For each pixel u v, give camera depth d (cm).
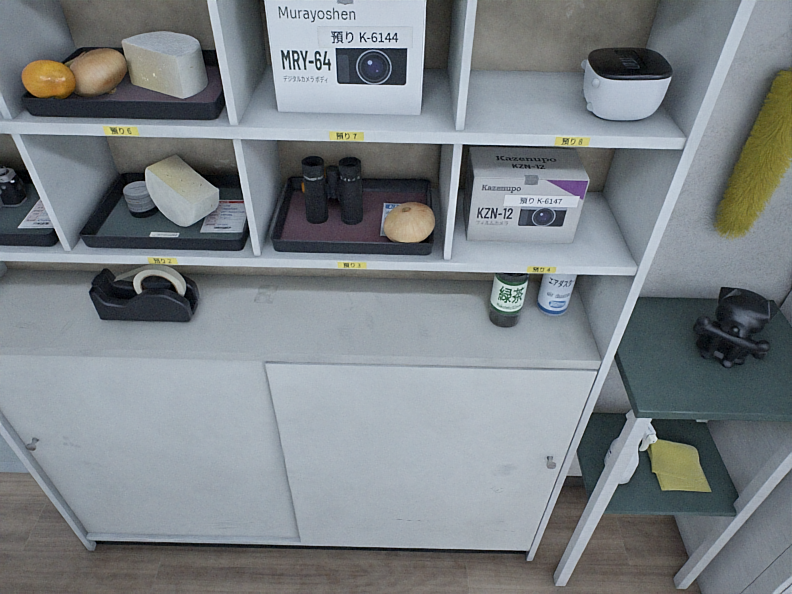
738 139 110.1
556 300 121.3
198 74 89.1
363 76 83.6
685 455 149.4
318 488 148.8
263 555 174.9
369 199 112.6
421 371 117.6
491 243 103.6
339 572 171.6
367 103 86.3
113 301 118.4
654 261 130.0
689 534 176.5
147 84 90.9
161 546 176.4
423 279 132.9
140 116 84.0
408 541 167.7
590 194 116.4
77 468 147.2
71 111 83.6
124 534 171.0
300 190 114.6
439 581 170.2
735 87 103.4
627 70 80.4
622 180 106.9
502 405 124.6
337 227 105.5
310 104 86.5
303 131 83.5
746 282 133.7
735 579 152.6
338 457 139.1
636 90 80.9
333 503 153.8
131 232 103.3
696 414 111.6
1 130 84.1
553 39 97.5
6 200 107.7
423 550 175.9
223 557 174.2
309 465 141.6
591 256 101.3
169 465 145.6
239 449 140.3
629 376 117.7
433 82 96.6
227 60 77.9
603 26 96.0
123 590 166.8
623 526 183.6
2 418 132.6
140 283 117.7
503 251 102.0
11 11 83.0
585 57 99.4
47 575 169.5
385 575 171.2
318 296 128.0
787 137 101.3
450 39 96.1
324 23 78.8
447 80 97.4
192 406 129.2
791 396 114.5
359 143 110.8
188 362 119.3
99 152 108.4
